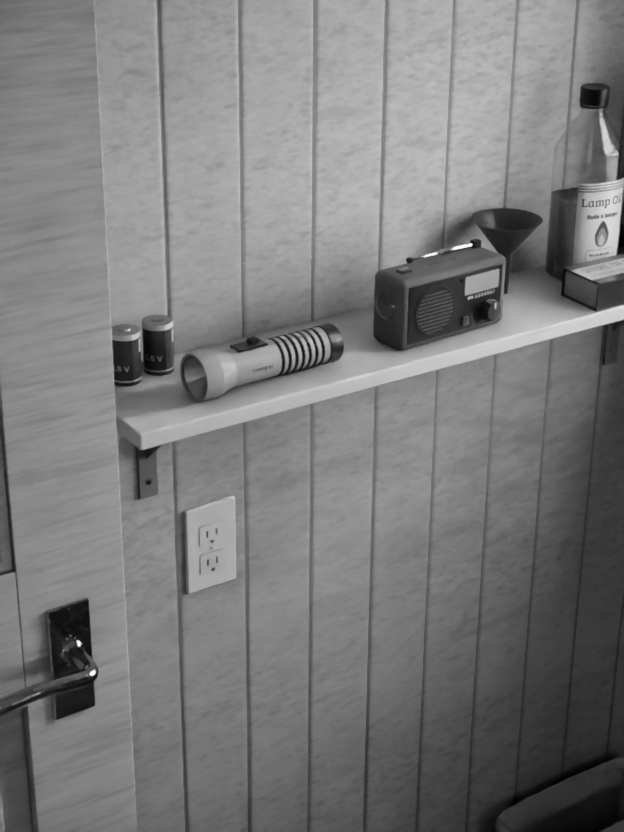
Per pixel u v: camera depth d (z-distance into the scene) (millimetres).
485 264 1784
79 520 1453
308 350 1681
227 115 1676
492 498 2132
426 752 2250
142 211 1660
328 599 2027
